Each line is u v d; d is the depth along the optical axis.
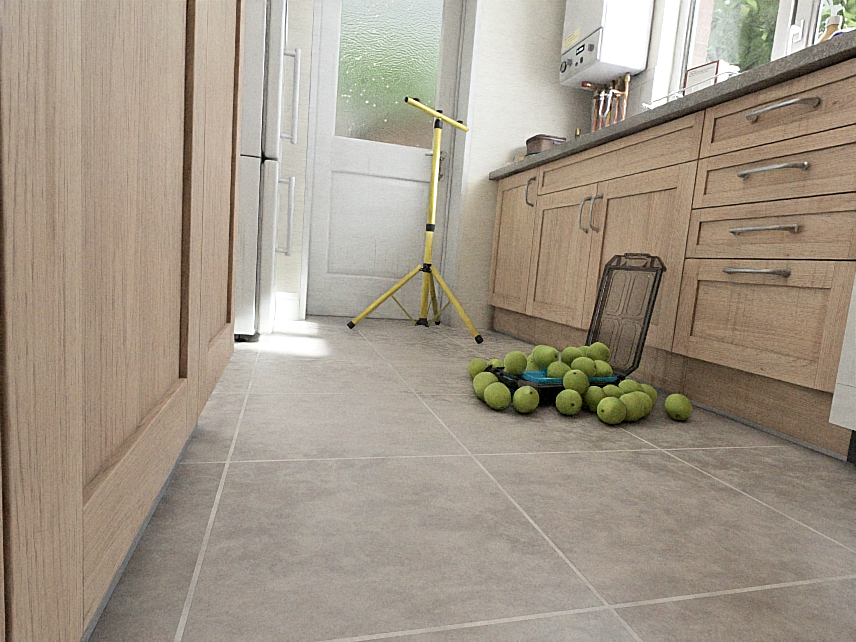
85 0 0.252
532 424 1.206
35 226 0.195
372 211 3.013
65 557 0.238
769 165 1.266
